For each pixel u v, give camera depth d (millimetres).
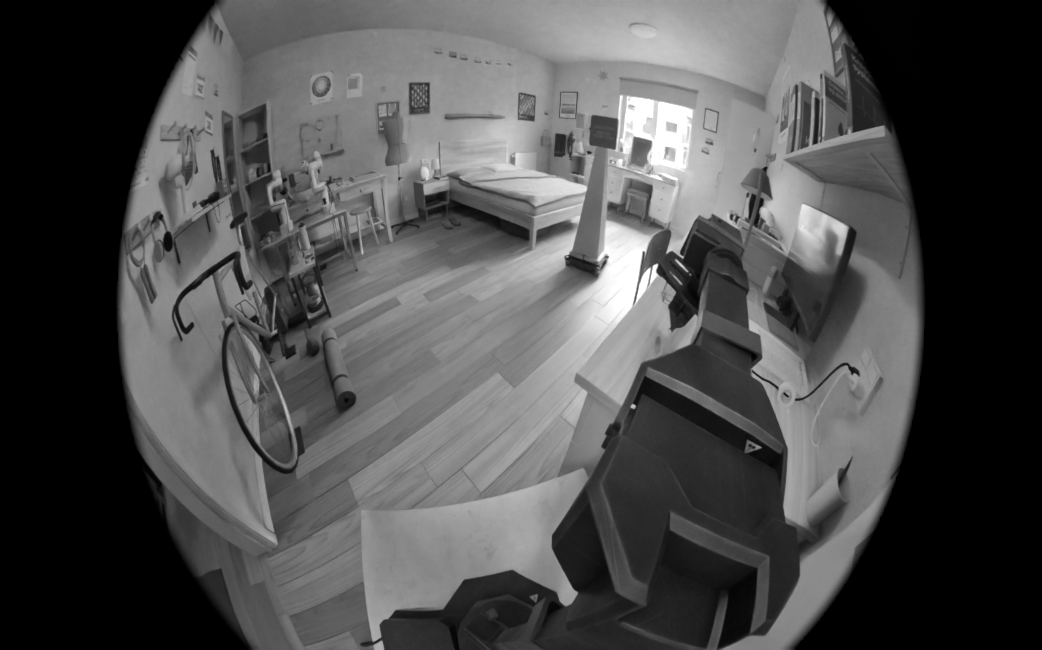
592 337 1680
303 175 1831
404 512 357
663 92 2948
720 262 182
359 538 644
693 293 334
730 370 101
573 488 423
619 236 3256
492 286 2106
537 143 4708
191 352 359
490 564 308
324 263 2144
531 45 3103
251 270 1437
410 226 3209
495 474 971
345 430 1013
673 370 107
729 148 1906
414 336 1596
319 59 1466
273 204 1358
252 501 447
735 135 1781
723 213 2261
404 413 1156
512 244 2790
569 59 3650
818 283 355
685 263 226
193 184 376
